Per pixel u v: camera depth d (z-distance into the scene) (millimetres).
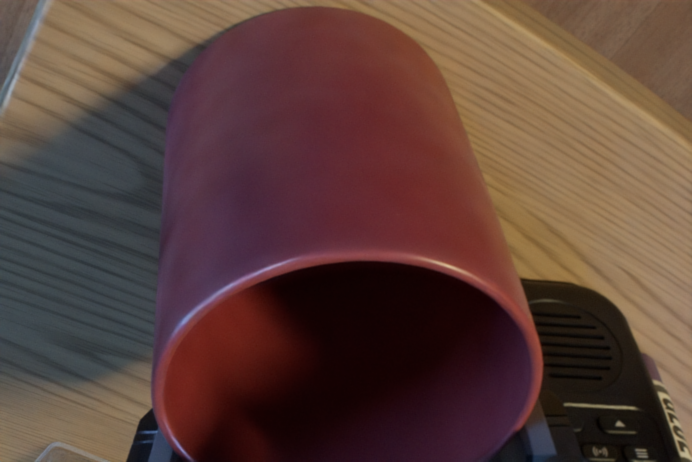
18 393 338
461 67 208
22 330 310
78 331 307
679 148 213
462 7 195
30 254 281
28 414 347
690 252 241
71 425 350
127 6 209
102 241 273
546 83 207
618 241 243
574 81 205
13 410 346
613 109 209
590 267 253
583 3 834
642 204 231
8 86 234
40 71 227
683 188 223
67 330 307
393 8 199
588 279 257
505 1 202
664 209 231
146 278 284
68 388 332
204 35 213
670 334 269
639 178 224
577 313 248
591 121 213
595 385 230
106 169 251
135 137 241
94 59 223
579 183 230
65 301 296
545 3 845
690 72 867
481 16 196
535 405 180
